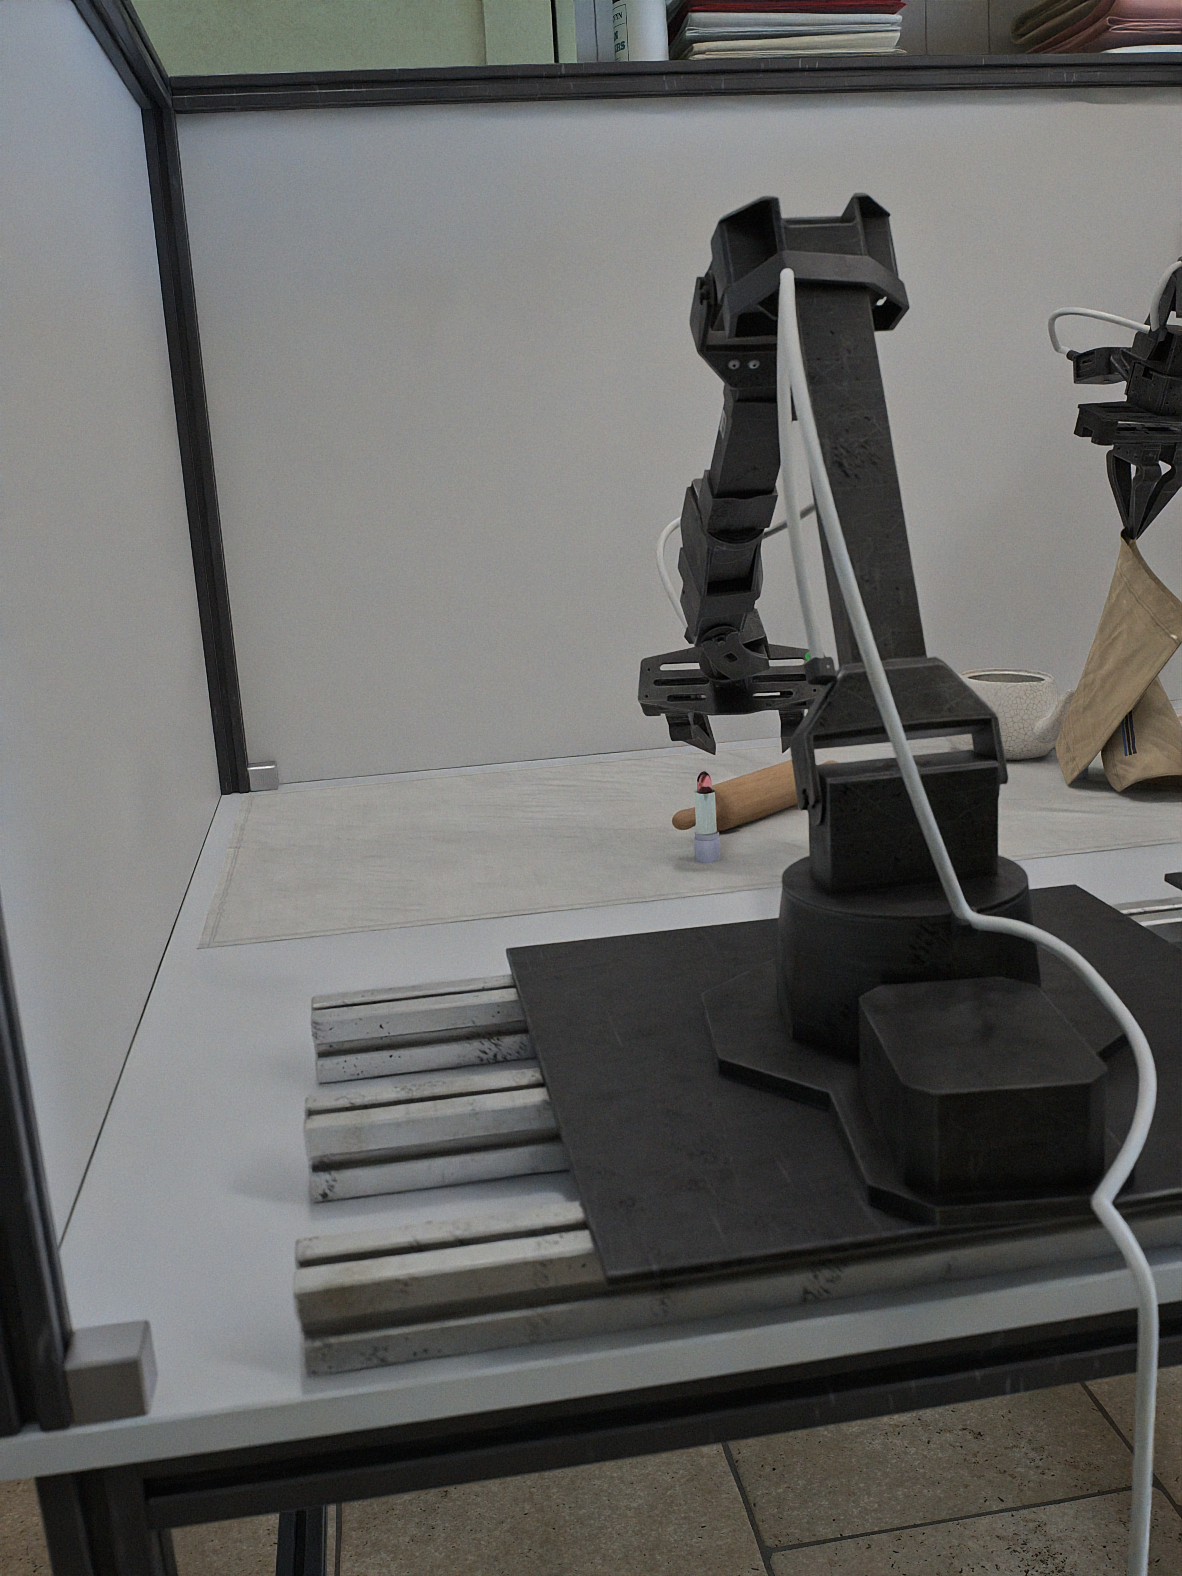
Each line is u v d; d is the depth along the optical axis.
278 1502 0.594
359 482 1.566
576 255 1.551
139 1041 0.935
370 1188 0.723
